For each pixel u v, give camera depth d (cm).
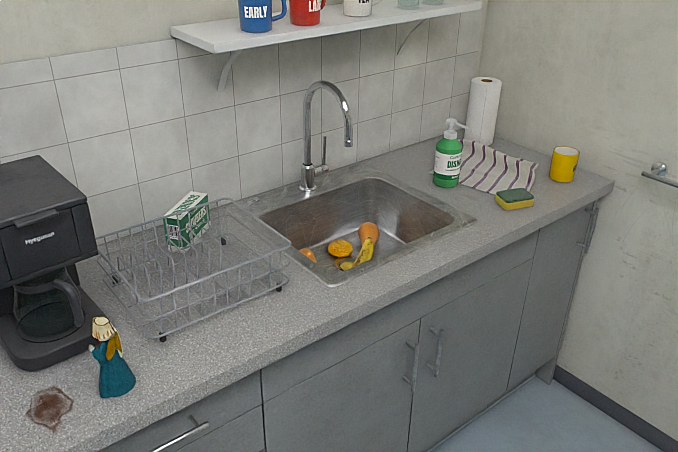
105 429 107.6
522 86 217.9
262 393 136.7
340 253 186.6
